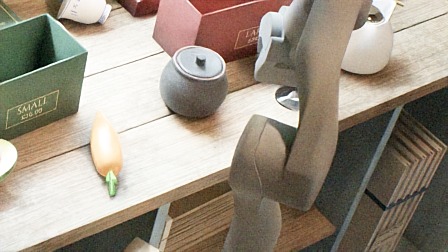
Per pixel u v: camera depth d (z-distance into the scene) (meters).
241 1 1.662
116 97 1.496
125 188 1.357
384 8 1.611
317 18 0.851
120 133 1.443
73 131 1.432
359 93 1.559
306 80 0.819
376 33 1.555
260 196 0.841
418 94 1.601
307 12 0.994
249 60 1.594
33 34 1.452
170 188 1.365
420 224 2.359
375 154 1.734
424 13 1.747
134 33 1.617
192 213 1.727
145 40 1.606
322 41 0.830
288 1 1.556
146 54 1.580
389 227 2.092
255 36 1.573
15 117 1.379
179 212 1.708
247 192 0.846
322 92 0.813
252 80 1.557
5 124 1.376
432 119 2.237
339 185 1.835
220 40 1.536
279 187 0.823
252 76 1.565
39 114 1.408
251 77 1.562
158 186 1.366
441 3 1.777
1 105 1.345
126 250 1.346
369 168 1.758
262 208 0.877
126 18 1.645
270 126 0.833
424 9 1.756
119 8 1.669
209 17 1.486
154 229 1.473
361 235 2.081
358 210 2.068
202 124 1.469
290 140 0.823
